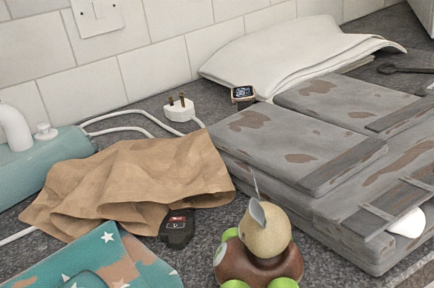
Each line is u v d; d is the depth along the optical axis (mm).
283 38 951
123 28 847
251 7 992
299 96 678
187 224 526
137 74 893
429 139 561
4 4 731
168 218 540
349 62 840
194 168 604
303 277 454
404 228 464
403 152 544
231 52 905
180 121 800
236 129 614
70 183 608
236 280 421
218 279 442
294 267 428
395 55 931
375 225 436
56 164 620
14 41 755
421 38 993
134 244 521
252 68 855
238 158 579
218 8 946
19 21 749
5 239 566
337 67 828
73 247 499
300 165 516
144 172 569
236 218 546
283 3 1037
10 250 556
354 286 437
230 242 445
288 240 418
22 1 742
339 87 686
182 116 793
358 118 594
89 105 860
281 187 515
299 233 509
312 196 485
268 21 1031
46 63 793
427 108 589
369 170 521
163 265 486
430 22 947
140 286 456
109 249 505
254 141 578
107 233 516
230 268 428
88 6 791
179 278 467
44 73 796
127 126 816
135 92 904
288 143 562
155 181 565
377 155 525
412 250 461
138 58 883
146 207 568
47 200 614
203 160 607
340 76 722
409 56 916
